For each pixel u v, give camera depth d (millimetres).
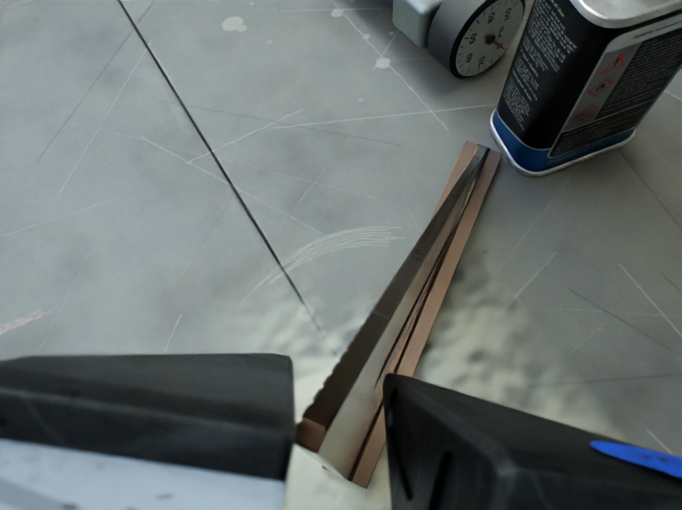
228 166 305
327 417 78
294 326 270
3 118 320
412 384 92
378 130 313
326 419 77
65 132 316
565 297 274
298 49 336
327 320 271
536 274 278
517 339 266
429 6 295
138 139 313
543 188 297
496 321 269
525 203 294
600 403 254
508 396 256
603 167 301
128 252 287
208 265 283
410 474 78
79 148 311
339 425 91
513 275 278
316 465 245
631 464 53
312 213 293
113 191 301
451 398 81
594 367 260
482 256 283
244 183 301
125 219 294
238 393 53
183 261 284
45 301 277
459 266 281
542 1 227
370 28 341
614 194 295
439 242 183
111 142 313
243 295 277
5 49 340
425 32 306
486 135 310
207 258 285
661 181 297
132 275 282
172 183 302
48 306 276
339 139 311
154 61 335
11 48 340
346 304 274
